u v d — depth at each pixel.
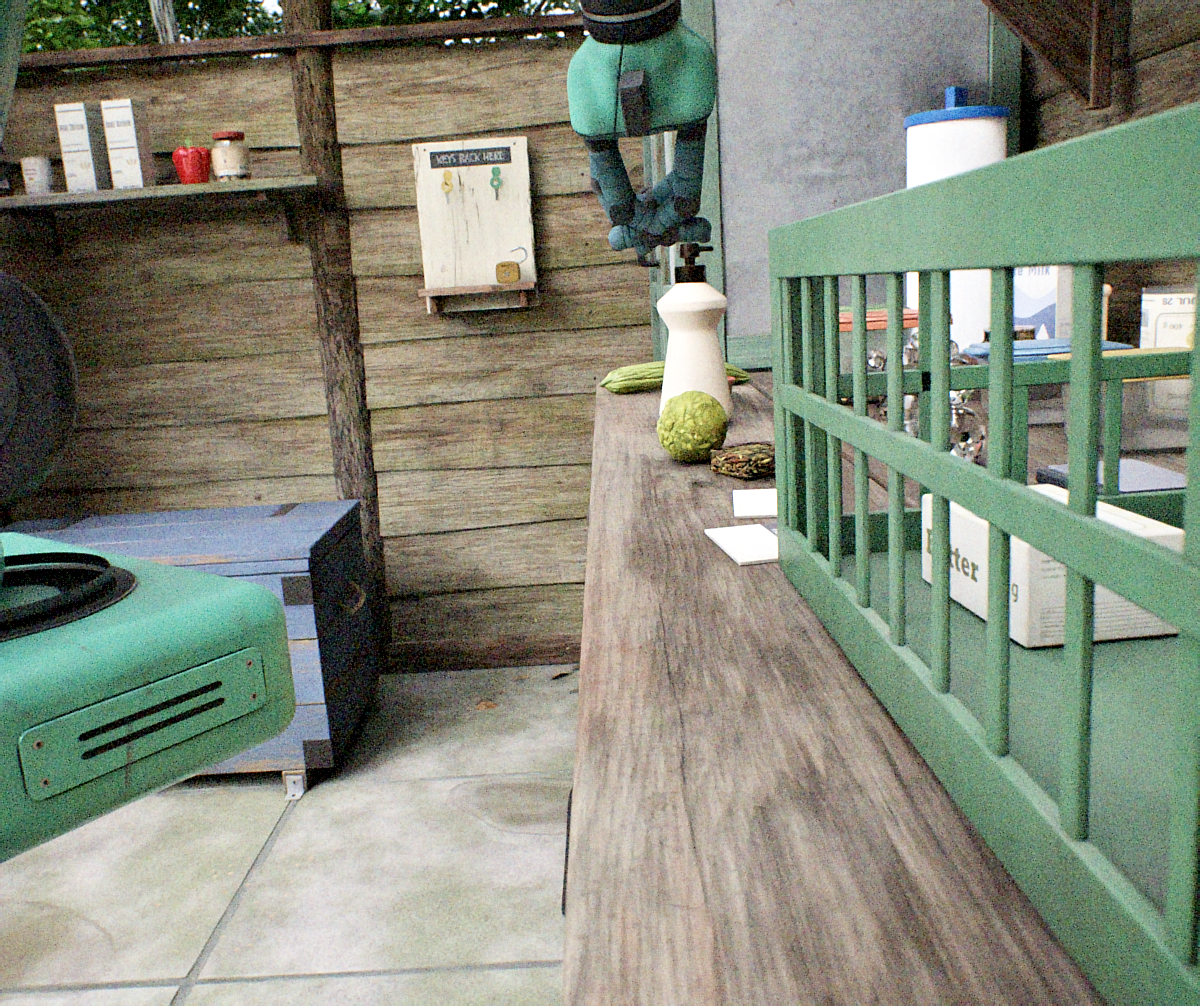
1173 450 0.785
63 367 0.451
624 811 0.317
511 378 2.737
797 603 0.496
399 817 2.098
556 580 2.847
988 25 1.470
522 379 2.737
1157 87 1.185
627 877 0.282
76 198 2.454
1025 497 0.239
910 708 0.337
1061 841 0.232
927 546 0.486
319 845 2.012
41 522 2.550
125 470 2.801
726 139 1.508
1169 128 0.173
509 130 2.615
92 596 0.504
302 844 2.020
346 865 1.937
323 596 2.218
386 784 2.240
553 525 2.824
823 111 1.498
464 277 2.641
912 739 0.338
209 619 0.482
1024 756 0.316
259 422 2.776
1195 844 0.183
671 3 0.617
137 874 1.954
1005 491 0.250
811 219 0.429
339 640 2.322
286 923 1.771
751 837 0.298
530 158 2.624
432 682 2.794
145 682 0.455
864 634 0.389
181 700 0.468
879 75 1.487
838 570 0.436
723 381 1.033
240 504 2.820
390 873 1.900
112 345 2.732
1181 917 0.187
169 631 0.467
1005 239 0.240
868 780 0.326
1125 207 0.188
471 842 1.986
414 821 2.078
